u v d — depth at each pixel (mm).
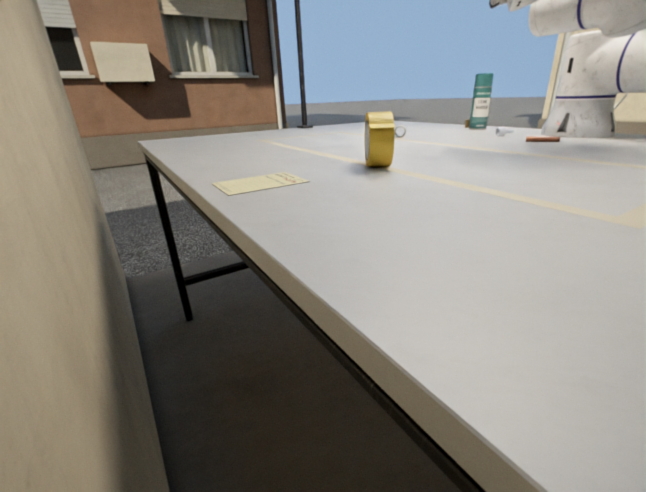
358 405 1195
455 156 810
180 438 1100
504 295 255
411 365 193
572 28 797
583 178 575
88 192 1222
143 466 616
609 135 1029
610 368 186
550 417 159
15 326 237
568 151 824
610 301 244
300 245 353
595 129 1016
